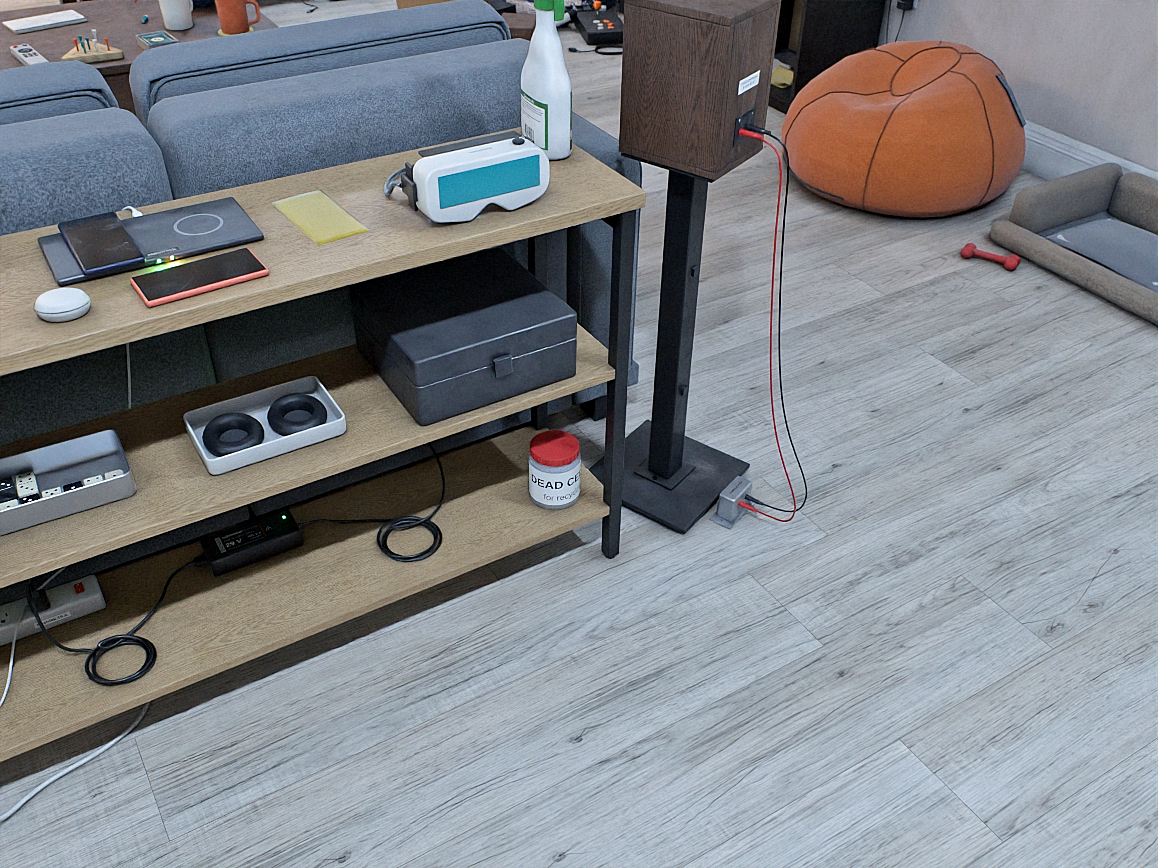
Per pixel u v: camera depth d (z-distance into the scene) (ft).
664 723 5.474
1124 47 9.814
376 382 5.444
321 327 5.727
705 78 5.111
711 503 6.744
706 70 5.086
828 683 5.696
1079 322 8.667
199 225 4.566
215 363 5.639
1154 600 6.221
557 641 5.898
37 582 5.645
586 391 7.069
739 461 7.075
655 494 6.796
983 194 9.899
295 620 5.425
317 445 5.026
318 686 5.630
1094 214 10.077
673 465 6.861
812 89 10.454
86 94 5.083
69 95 5.047
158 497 4.717
